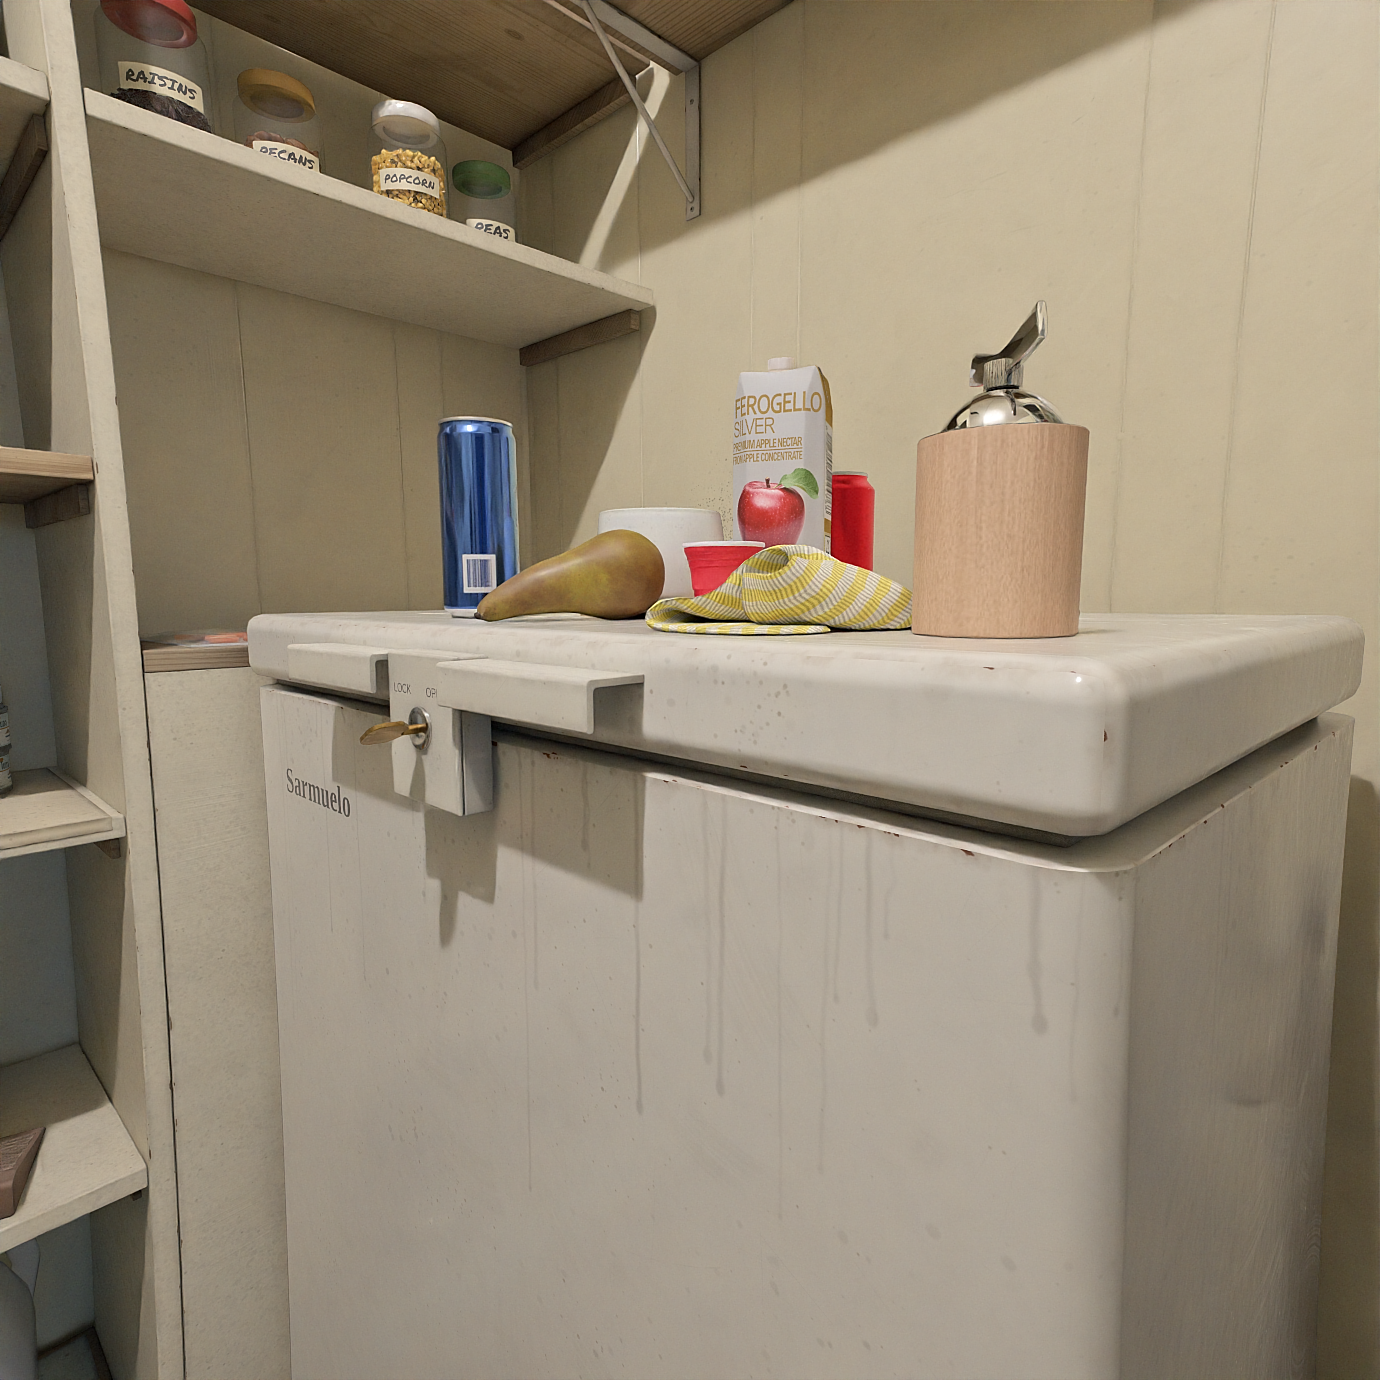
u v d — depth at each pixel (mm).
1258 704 363
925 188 843
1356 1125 666
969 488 348
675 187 1079
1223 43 668
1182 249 694
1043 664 260
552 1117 474
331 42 1033
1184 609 713
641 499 1174
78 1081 900
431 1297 602
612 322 1141
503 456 619
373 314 1160
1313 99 633
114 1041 839
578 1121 457
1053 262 764
